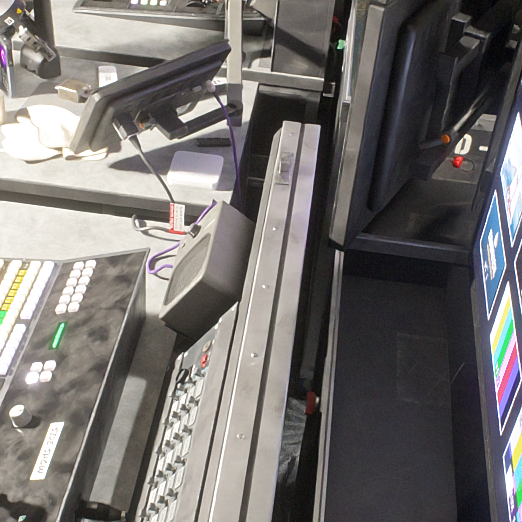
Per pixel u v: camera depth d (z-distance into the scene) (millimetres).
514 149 1215
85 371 1289
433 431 1287
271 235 1342
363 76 1192
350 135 1251
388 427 1286
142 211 1874
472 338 1587
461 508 1881
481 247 1347
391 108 1265
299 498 1595
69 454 1171
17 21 2027
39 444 1199
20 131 1916
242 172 2170
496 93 1405
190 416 1189
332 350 1273
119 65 2224
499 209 1258
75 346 1339
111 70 2172
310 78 2259
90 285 1448
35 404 1263
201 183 1855
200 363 1270
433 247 1474
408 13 1207
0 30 3891
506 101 1354
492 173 1331
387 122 1280
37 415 1244
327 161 2626
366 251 1494
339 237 1357
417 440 1272
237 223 1415
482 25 1346
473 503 1867
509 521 994
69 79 2092
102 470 1324
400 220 2002
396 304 1483
